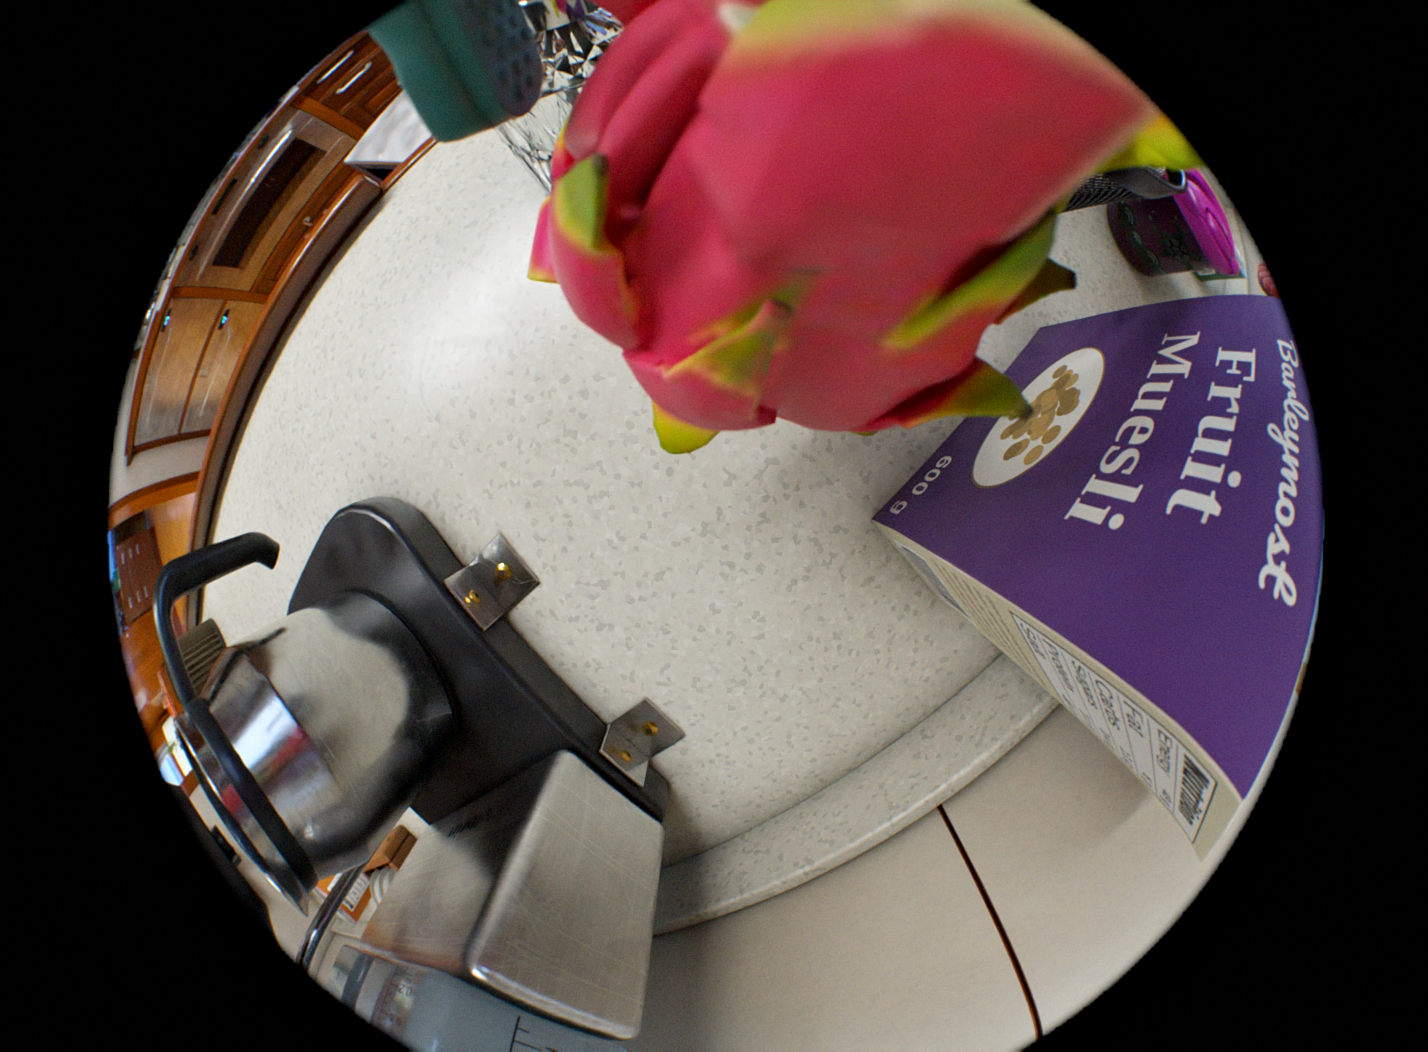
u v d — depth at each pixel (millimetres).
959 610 202
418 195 197
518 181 199
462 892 121
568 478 230
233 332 694
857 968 132
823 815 240
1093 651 70
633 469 230
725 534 235
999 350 216
